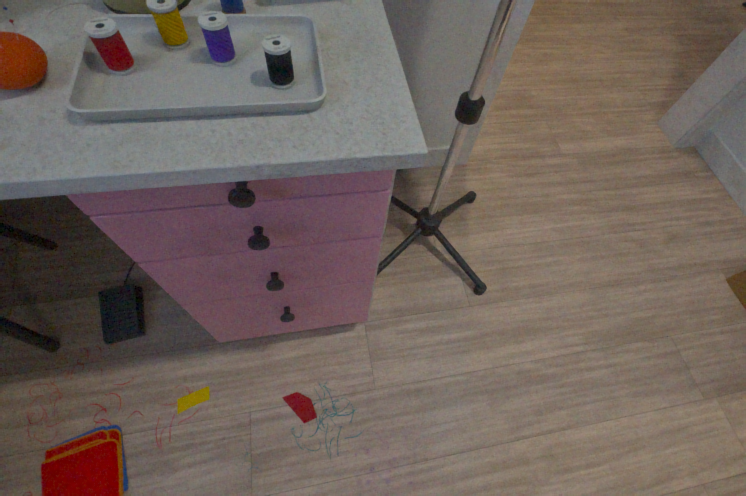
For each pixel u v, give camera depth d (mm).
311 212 516
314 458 899
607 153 1501
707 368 1111
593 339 1117
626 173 1459
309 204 499
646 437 1000
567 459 955
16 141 343
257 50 431
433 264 1182
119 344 976
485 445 951
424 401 986
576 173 1432
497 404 1001
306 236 567
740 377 1108
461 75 1062
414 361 1032
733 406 1064
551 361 1072
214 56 403
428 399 989
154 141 359
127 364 955
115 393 921
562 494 917
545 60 1755
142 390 930
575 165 1451
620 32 1937
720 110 1393
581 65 1766
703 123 1443
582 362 1080
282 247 586
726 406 1062
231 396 944
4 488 813
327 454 906
